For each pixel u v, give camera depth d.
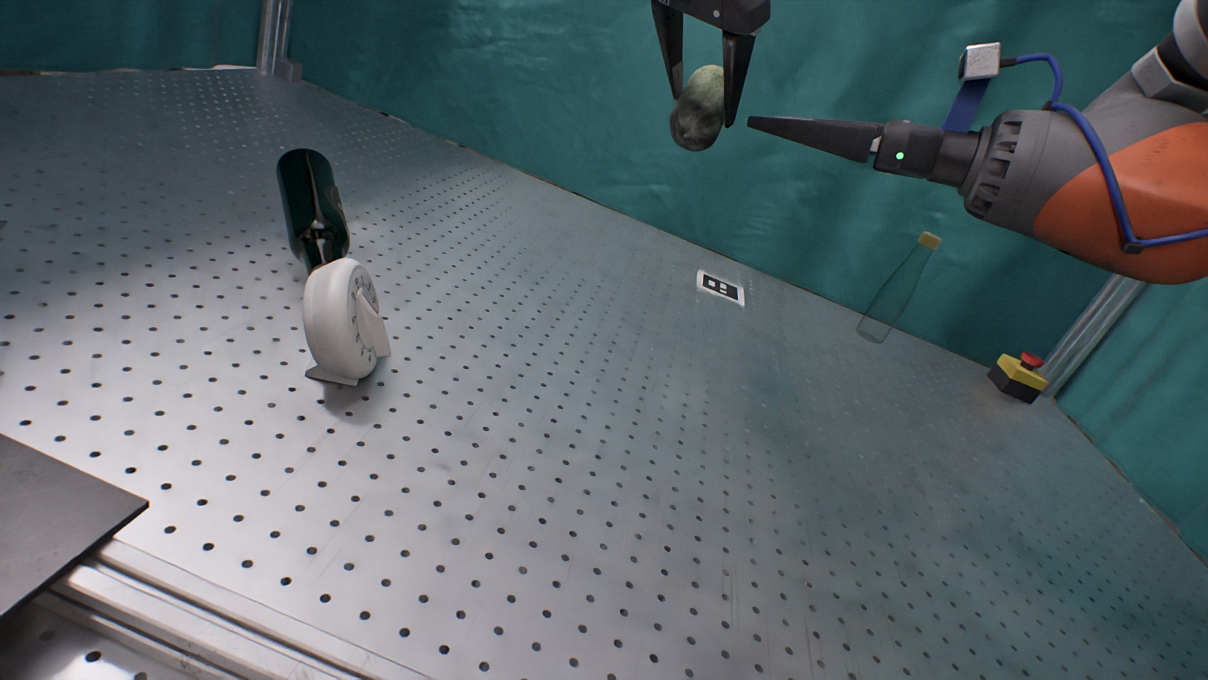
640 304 0.886
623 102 1.186
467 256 0.818
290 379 0.495
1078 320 1.173
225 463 0.404
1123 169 0.458
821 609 0.485
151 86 0.944
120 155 0.716
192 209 0.669
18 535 0.283
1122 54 0.998
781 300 1.141
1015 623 0.556
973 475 0.793
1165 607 0.675
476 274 0.781
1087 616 0.606
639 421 0.624
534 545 0.443
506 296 0.758
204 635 0.282
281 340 0.533
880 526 0.615
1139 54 0.994
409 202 0.908
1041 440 0.997
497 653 0.359
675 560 0.475
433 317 0.655
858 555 0.562
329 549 0.378
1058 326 1.212
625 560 0.457
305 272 0.641
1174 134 0.451
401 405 0.517
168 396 0.435
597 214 1.195
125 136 0.763
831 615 0.483
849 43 1.070
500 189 1.114
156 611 0.283
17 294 0.465
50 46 0.841
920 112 1.096
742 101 1.143
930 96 1.083
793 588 0.494
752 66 1.116
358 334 0.487
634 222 1.238
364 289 0.513
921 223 1.177
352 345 0.473
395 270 0.714
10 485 0.302
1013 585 0.608
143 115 0.838
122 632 0.287
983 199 0.527
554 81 1.189
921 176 0.540
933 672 0.468
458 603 0.378
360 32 1.210
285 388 0.484
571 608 0.404
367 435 0.473
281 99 1.117
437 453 0.483
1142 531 0.830
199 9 1.051
